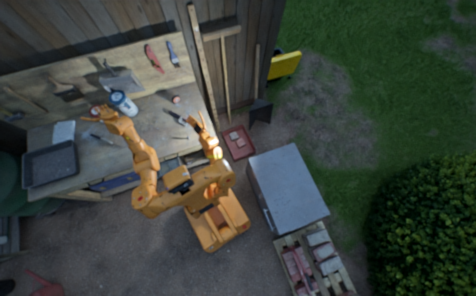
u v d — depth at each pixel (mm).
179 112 1650
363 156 2452
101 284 1980
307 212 1668
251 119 2402
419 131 2572
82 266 2032
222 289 1969
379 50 3041
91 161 1502
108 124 1007
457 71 2908
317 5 3376
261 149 2477
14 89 1243
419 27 3211
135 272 2016
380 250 1859
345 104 2707
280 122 2610
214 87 2071
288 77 2839
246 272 2021
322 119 2629
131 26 1228
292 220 1645
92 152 1527
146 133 1584
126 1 1096
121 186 2105
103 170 1479
